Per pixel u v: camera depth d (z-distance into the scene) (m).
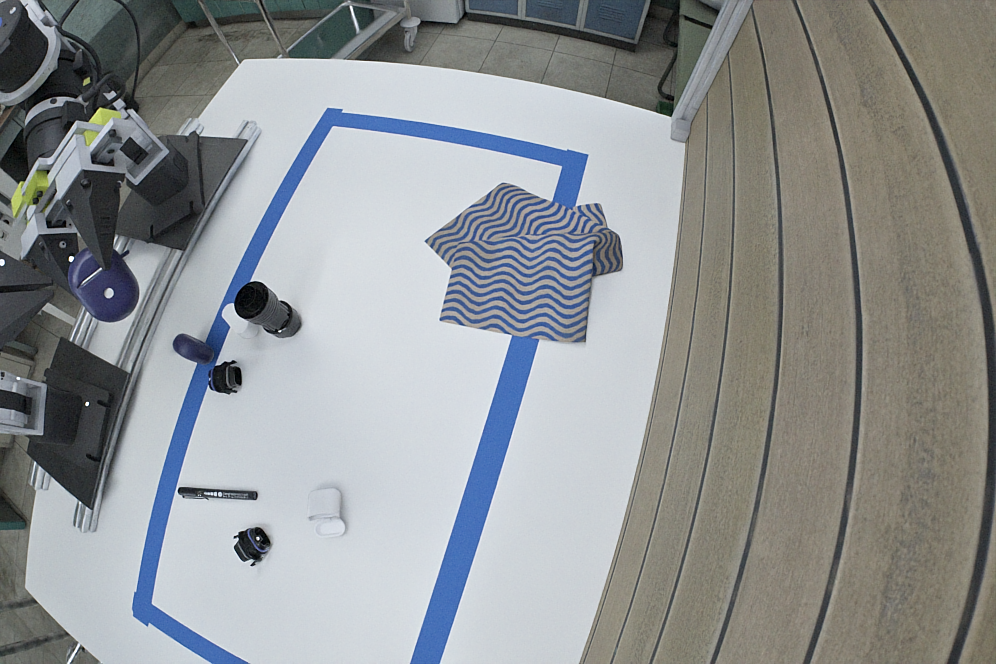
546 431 0.501
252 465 0.491
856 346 0.174
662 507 0.373
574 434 0.499
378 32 1.500
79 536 0.454
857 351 0.173
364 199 0.594
